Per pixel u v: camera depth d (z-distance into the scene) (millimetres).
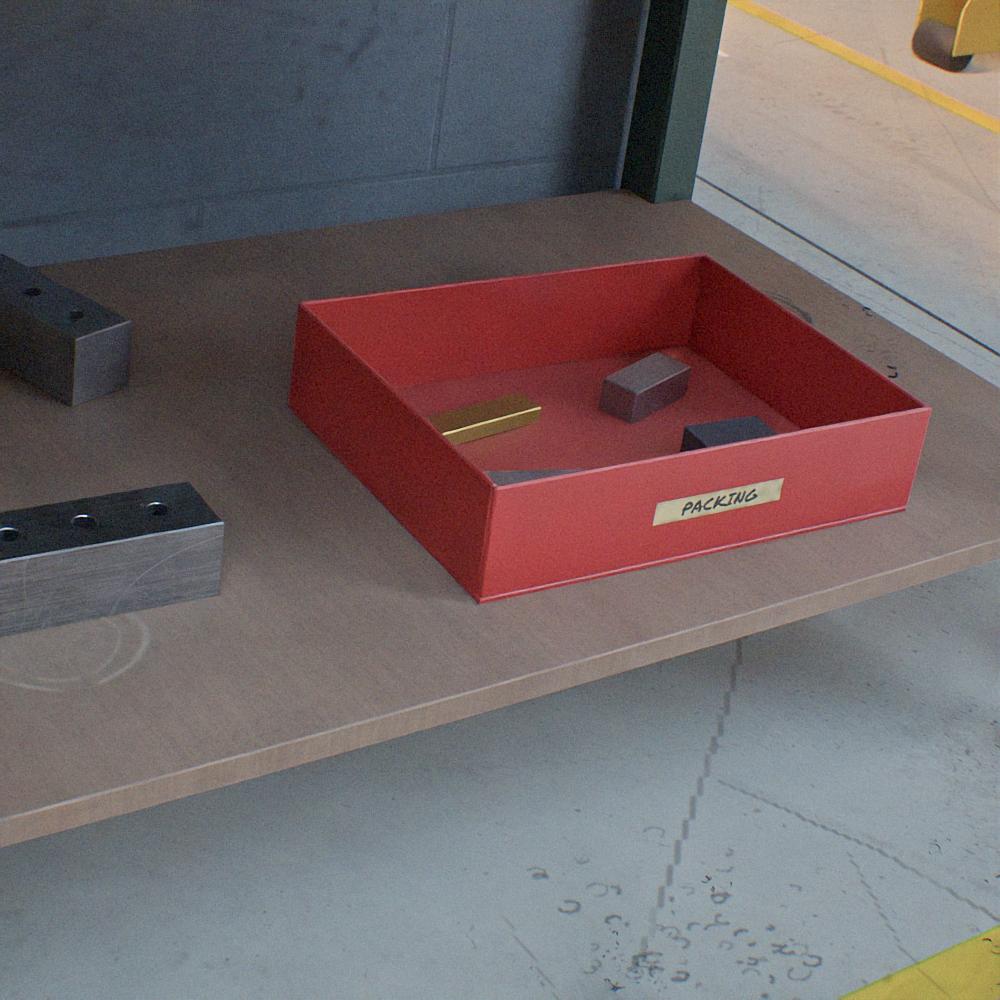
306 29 1648
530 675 1153
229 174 1670
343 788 1371
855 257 2354
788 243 2365
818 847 1376
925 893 1344
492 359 1472
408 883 1293
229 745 1060
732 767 1447
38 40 1519
